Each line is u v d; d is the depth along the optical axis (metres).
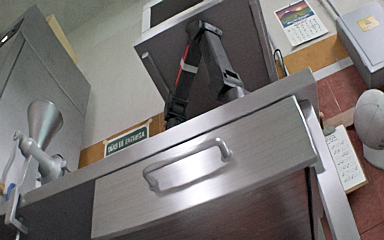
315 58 1.299
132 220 0.544
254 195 0.535
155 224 0.537
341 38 1.251
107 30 2.390
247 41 1.118
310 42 1.376
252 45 1.131
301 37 1.418
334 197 0.434
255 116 0.555
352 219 0.400
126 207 0.567
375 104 0.898
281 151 0.491
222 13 1.035
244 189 0.492
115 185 0.610
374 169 0.909
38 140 0.877
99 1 2.626
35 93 1.351
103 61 2.125
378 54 1.031
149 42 1.082
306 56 1.330
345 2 1.419
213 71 0.773
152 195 0.557
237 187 0.492
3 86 1.139
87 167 0.676
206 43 0.856
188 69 0.999
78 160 1.566
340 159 0.942
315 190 0.533
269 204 0.564
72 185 0.665
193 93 1.255
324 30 1.373
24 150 0.821
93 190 0.677
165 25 1.069
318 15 1.453
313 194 0.541
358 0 1.385
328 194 0.441
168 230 0.587
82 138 1.733
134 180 0.596
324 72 1.235
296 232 0.674
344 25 1.197
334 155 0.961
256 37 1.109
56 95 1.525
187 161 0.566
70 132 1.566
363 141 0.957
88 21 2.711
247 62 1.180
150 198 0.555
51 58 1.559
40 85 1.406
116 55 2.085
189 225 0.581
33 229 0.789
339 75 1.190
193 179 0.538
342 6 1.412
